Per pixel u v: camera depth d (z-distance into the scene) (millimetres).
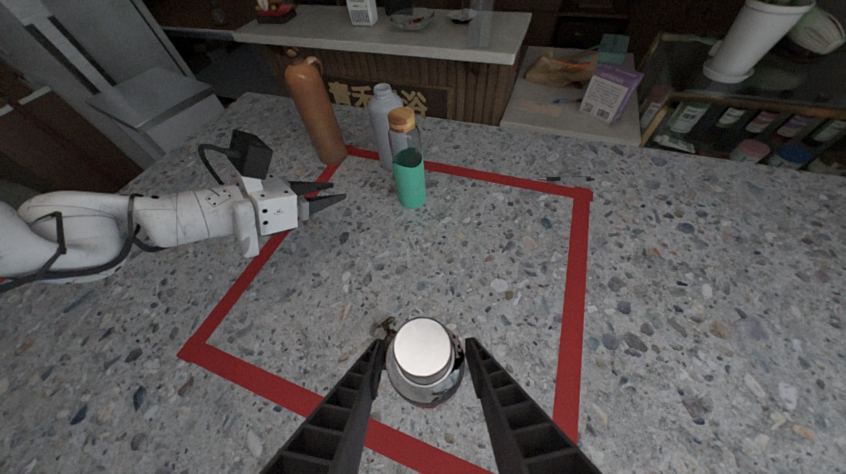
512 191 720
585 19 2055
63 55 1307
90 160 1625
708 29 1789
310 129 737
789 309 501
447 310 552
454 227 668
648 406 437
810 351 461
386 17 1009
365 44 896
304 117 710
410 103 1116
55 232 289
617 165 744
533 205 688
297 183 517
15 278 265
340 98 1225
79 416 493
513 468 73
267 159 388
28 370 548
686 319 506
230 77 2710
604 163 752
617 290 548
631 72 850
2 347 581
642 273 564
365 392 103
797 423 409
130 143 1773
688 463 394
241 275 637
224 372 517
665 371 462
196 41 3675
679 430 416
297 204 453
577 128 950
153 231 344
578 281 565
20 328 603
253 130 983
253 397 489
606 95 898
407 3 970
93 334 582
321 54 1093
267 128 983
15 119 1480
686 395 441
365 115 980
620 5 2007
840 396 423
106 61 1673
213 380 511
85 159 1605
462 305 556
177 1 2437
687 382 451
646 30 1902
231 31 1868
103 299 630
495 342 510
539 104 1048
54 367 547
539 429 80
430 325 123
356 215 715
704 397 437
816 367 447
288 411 472
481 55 797
